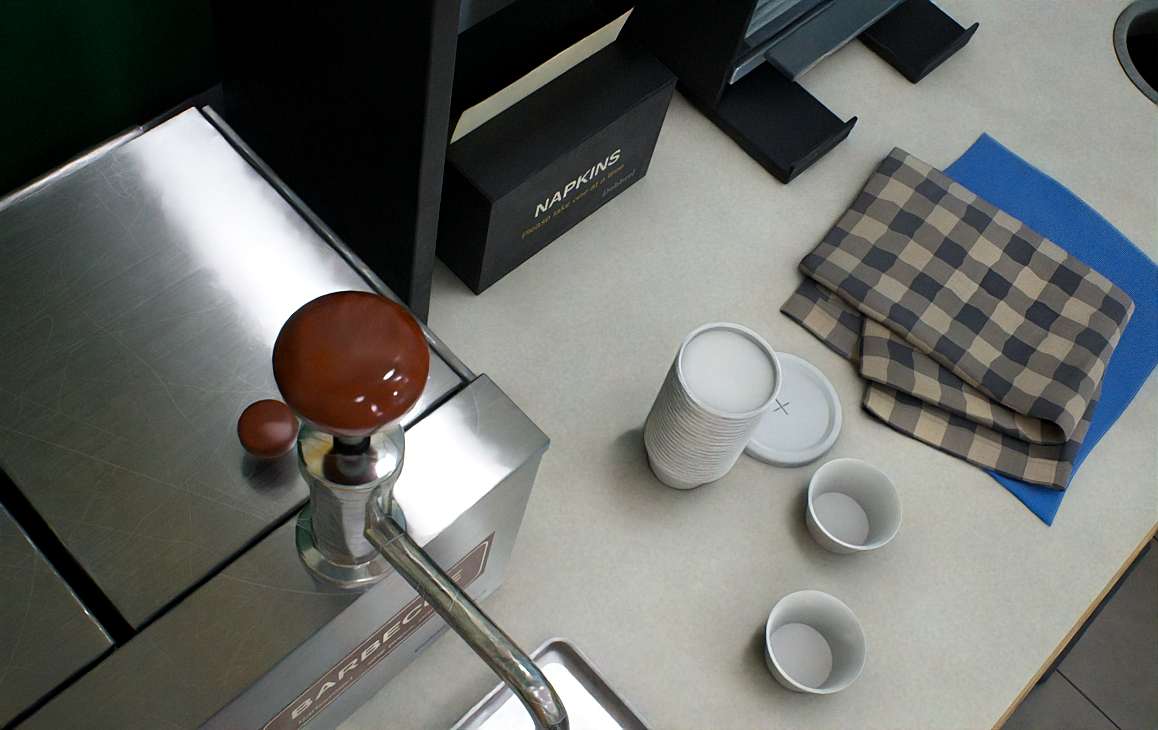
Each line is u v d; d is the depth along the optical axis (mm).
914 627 775
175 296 578
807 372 847
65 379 548
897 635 770
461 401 572
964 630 780
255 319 579
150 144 617
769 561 780
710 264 886
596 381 822
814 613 752
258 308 582
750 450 810
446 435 562
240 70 732
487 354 818
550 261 863
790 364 848
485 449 562
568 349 831
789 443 818
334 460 445
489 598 737
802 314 874
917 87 1010
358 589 521
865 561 791
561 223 856
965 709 754
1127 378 898
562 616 739
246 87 740
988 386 848
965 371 851
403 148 636
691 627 750
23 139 678
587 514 774
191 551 520
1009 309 890
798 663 748
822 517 800
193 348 566
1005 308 890
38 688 483
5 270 569
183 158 616
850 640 739
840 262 890
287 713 576
